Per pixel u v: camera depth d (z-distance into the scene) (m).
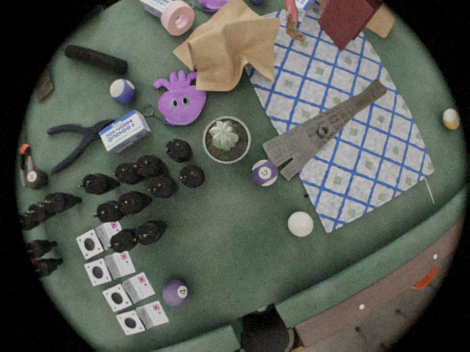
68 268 0.396
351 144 0.403
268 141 0.399
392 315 1.173
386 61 0.415
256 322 0.470
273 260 0.399
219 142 0.298
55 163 0.405
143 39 0.415
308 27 0.413
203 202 0.403
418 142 0.404
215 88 0.393
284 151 0.397
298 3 0.379
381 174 0.401
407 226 0.401
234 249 0.399
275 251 0.399
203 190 0.403
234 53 0.398
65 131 0.408
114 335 0.391
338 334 1.170
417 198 0.404
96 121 0.408
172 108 0.391
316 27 0.413
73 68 0.413
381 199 0.399
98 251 0.389
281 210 0.402
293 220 0.365
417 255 0.356
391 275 0.353
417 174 0.402
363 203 0.399
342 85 0.408
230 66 0.381
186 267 0.398
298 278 0.397
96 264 0.388
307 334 0.349
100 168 0.405
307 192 0.402
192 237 0.400
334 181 0.401
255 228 0.401
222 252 0.399
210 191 0.403
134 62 0.413
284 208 0.402
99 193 0.343
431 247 0.355
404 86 0.413
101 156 0.406
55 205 0.323
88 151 0.406
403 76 0.414
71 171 0.404
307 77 0.408
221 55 0.354
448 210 0.362
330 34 0.402
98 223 0.400
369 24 0.412
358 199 0.399
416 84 0.413
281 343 0.374
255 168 0.365
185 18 0.388
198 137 0.407
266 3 0.419
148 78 0.412
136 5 0.419
